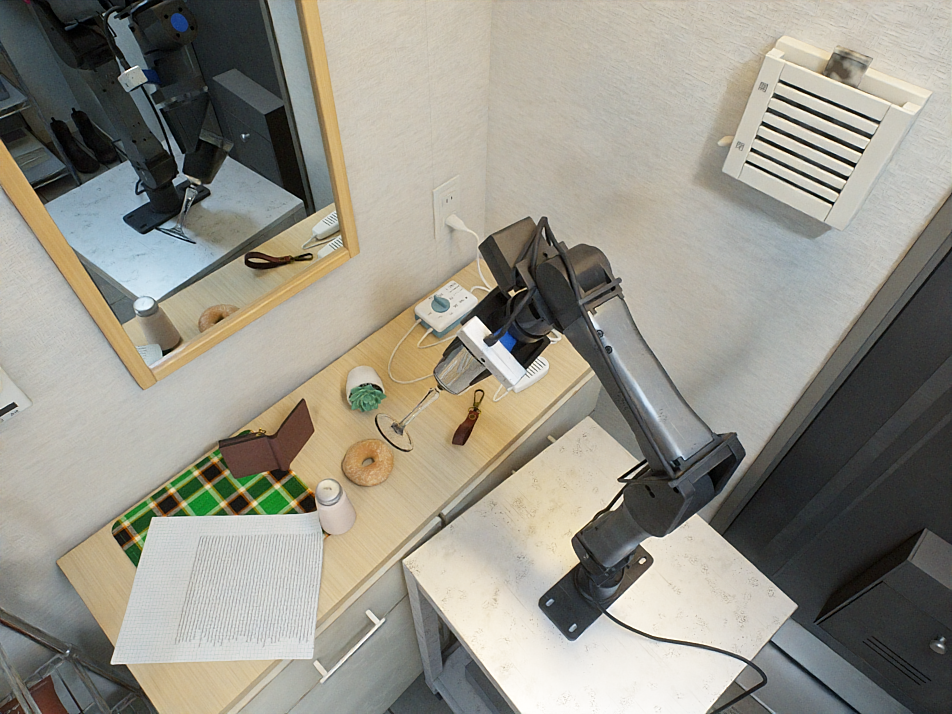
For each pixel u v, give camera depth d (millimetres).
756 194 911
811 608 1641
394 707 1759
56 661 1186
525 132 1158
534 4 989
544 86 1067
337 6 845
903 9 677
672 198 1015
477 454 1147
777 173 832
